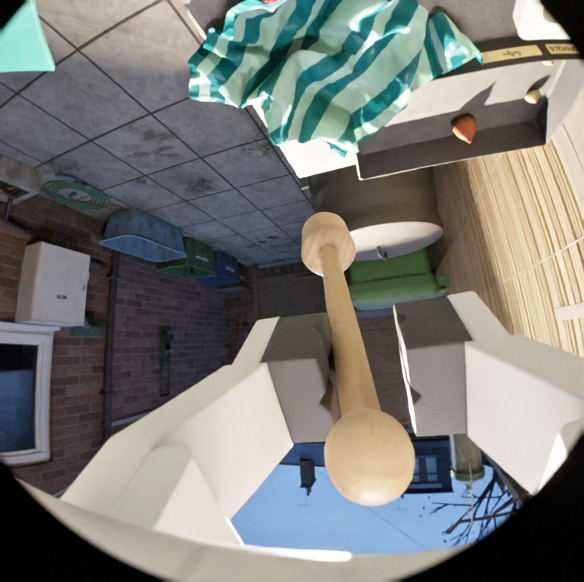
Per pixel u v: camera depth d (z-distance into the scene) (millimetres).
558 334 596
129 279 2952
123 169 2002
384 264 1645
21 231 2024
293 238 3618
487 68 301
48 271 1984
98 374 2425
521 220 718
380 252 1213
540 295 664
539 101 408
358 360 54
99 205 2458
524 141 451
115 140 1713
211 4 272
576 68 307
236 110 1578
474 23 296
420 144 503
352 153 534
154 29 1099
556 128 400
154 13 1036
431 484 11230
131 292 2950
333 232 111
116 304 2754
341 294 77
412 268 1587
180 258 3216
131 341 2835
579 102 354
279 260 4534
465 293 52
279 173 2207
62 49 1109
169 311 3424
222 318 4451
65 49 1112
